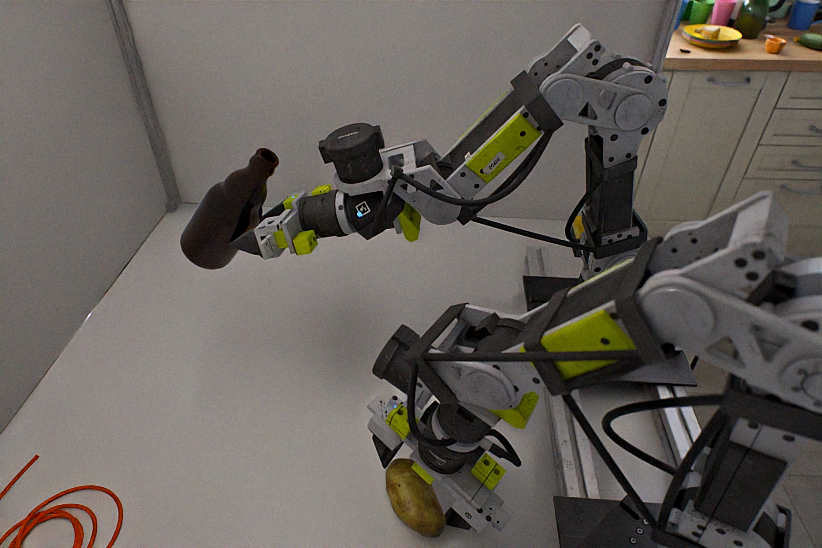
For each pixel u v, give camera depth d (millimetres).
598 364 394
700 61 1867
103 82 960
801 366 308
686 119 2047
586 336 385
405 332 558
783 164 2148
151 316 951
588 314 383
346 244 1116
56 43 839
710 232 362
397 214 680
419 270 1053
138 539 657
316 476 721
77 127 897
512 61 987
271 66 1024
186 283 1019
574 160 1101
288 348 896
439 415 567
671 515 463
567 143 1079
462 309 533
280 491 705
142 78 1049
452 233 1148
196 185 1202
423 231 1153
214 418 790
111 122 989
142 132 1092
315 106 1068
